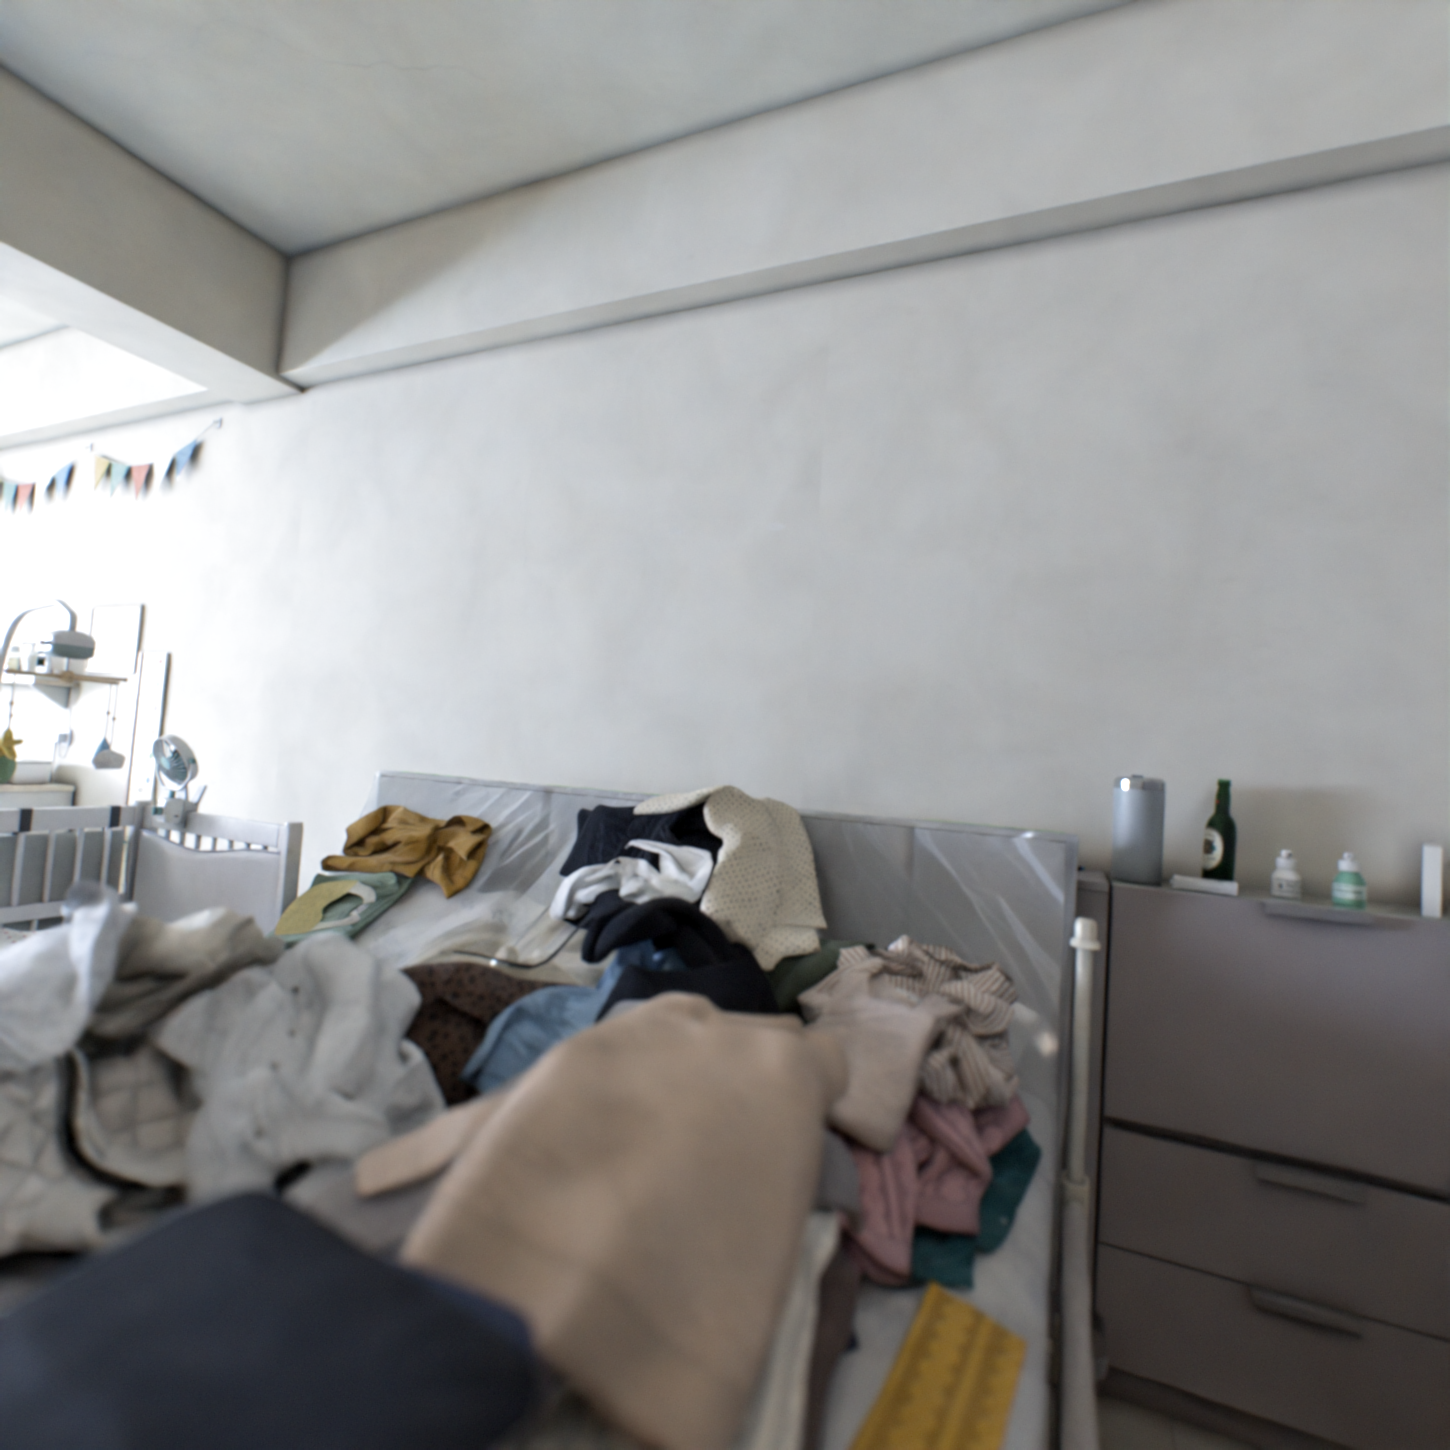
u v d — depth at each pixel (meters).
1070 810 1.749
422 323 2.558
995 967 1.361
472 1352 0.348
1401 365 1.559
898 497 1.966
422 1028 1.064
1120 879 1.570
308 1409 0.311
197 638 3.101
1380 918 1.343
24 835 2.014
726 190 2.115
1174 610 1.693
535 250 2.380
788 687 2.049
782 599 2.075
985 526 1.872
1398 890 1.499
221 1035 0.909
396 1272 0.402
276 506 2.961
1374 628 1.546
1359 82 1.531
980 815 1.827
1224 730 1.638
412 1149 0.657
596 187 2.301
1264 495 1.640
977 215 1.826
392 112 2.165
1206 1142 1.439
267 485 2.993
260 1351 0.337
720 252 2.108
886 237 1.915
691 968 1.230
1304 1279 1.348
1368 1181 1.338
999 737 1.823
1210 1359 1.394
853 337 2.048
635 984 1.070
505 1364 0.346
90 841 2.171
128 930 0.945
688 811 1.670
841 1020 1.138
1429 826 1.487
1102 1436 1.388
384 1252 0.586
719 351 2.212
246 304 2.733
